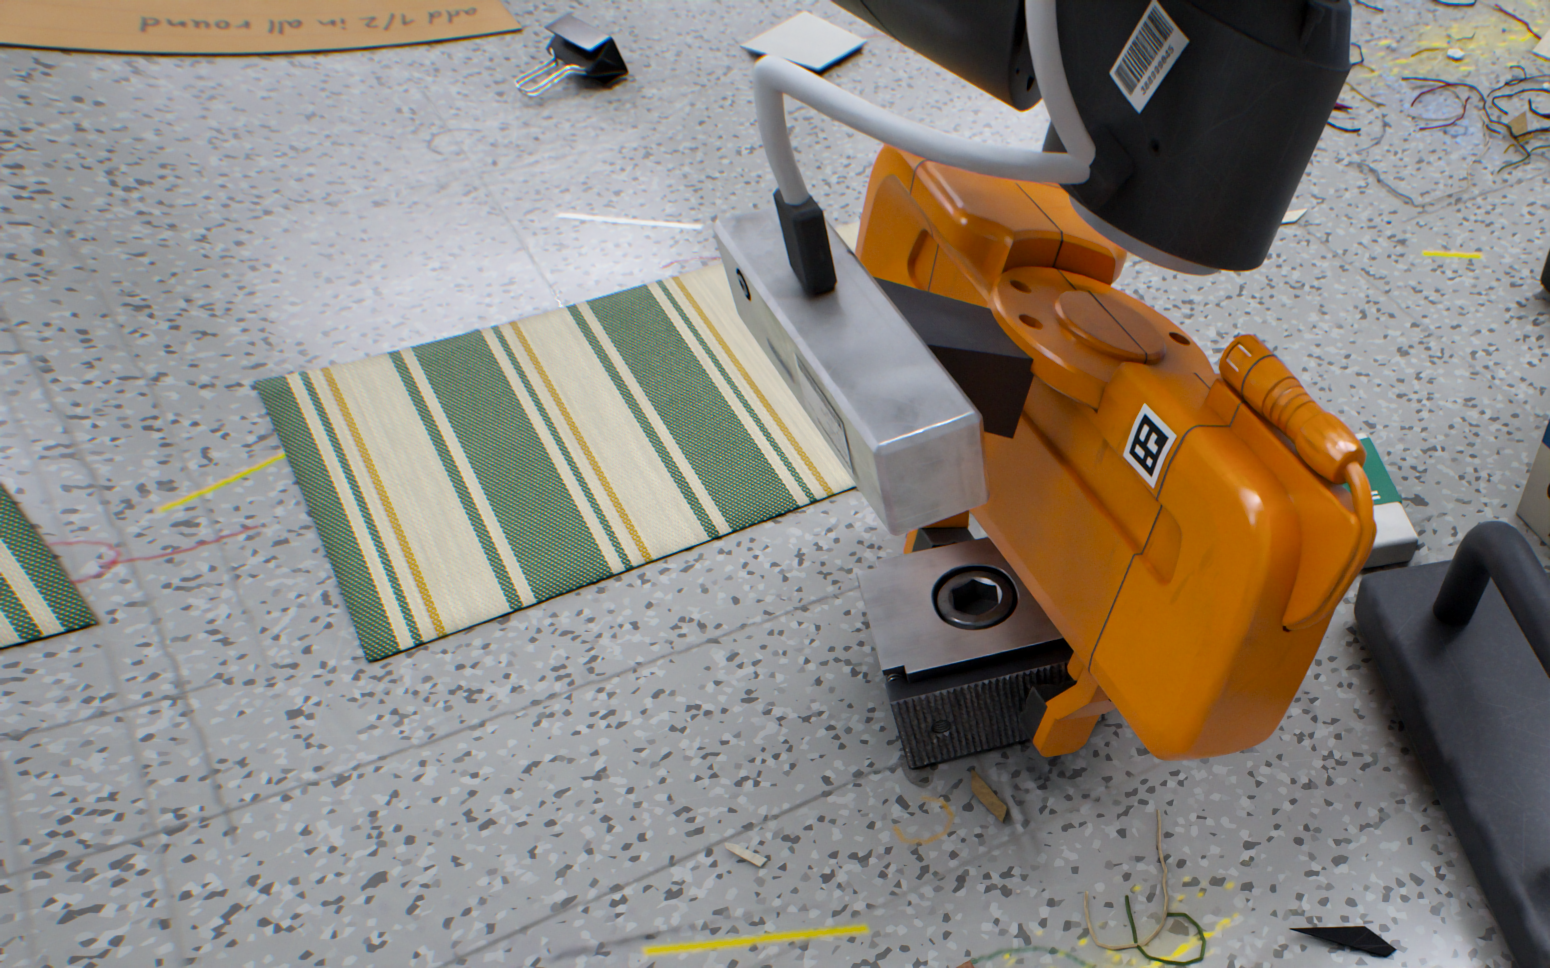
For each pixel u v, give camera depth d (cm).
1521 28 66.7
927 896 33.9
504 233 54.4
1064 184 26.2
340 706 38.1
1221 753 29.3
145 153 55.9
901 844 35.0
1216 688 27.1
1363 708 38.1
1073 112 23.2
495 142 58.9
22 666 38.9
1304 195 57.0
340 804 35.9
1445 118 61.0
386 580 41.2
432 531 42.7
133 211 53.5
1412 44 66.0
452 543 42.3
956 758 36.9
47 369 47.2
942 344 26.3
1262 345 26.4
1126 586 28.7
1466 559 34.7
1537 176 57.7
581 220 55.2
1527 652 36.5
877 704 38.2
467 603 40.6
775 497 43.9
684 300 51.3
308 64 61.6
